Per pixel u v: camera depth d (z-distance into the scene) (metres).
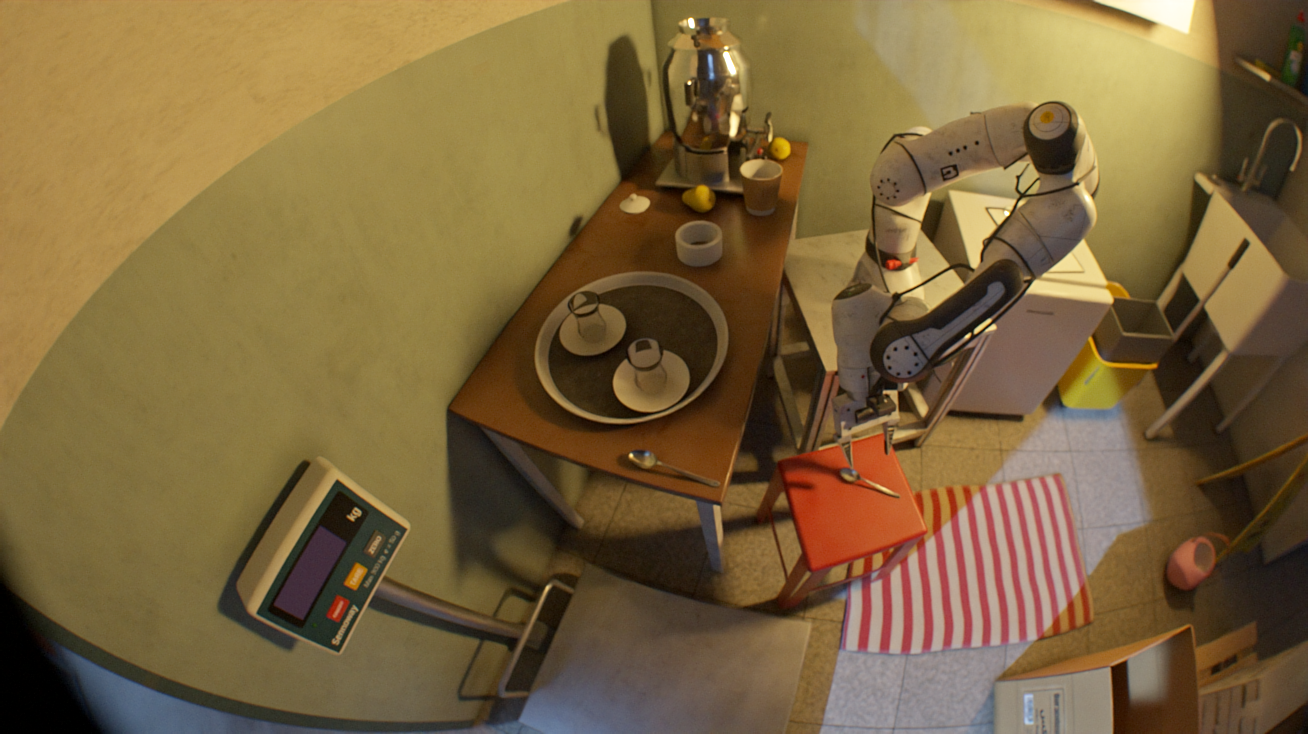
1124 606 0.622
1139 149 1.033
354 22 0.417
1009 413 1.242
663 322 0.822
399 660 0.448
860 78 1.249
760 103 1.391
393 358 0.558
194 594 0.154
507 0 0.693
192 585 0.158
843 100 1.306
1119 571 0.721
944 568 0.917
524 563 0.899
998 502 1.037
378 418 0.523
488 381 0.720
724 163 1.141
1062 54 0.988
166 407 0.205
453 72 0.614
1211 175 0.940
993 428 1.258
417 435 0.601
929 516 1.053
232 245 0.305
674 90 1.035
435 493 0.630
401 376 0.573
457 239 0.684
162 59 0.185
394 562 0.508
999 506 1.026
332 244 0.447
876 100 1.274
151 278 0.203
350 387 0.476
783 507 1.150
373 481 0.498
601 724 0.588
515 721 0.610
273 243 0.360
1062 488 1.010
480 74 0.674
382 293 0.536
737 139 1.125
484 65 0.679
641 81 1.310
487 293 0.773
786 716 0.602
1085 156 0.509
